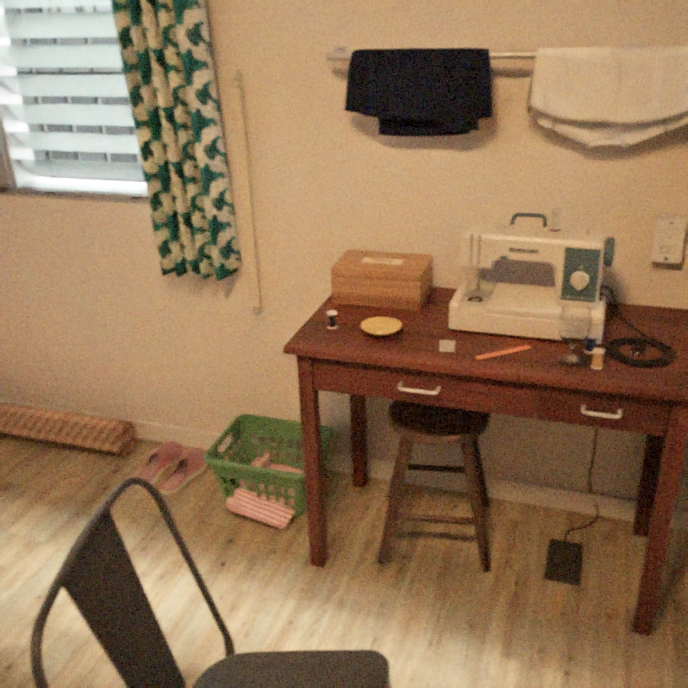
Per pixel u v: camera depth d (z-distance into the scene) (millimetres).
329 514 2517
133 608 1261
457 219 2209
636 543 2339
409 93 2001
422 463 2608
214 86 2213
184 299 2639
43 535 2471
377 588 2205
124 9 2097
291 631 2071
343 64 2127
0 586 2266
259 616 2124
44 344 2941
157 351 2776
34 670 1002
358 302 2190
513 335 1959
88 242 2669
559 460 2433
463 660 1964
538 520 2453
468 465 2165
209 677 1410
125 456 2868
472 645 2007
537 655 1970
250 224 2394
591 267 1857
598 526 2416
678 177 1973
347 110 2068
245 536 2432
